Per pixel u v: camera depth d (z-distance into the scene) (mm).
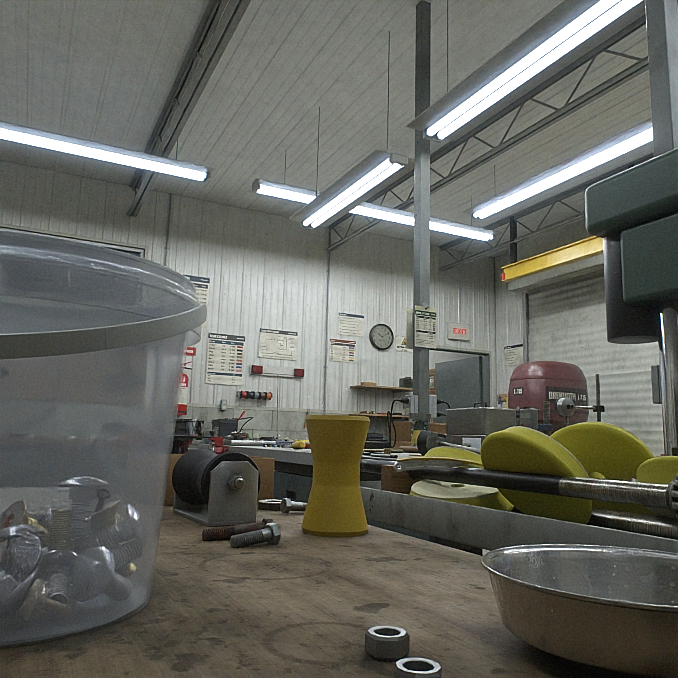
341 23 3531
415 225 3164
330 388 6630
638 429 5760
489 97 2717
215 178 5718
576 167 4392
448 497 808
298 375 6416
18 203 5475
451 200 6084
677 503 536
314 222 4352
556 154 5061
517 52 2427
